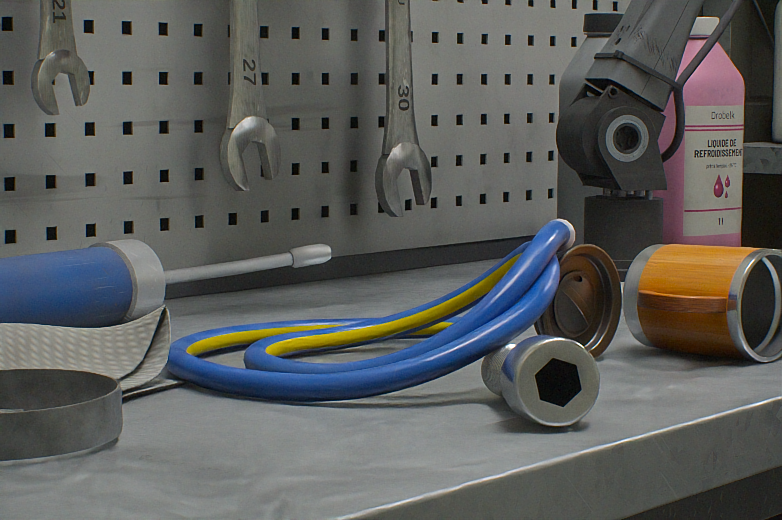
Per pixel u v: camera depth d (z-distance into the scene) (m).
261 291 1.522
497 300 1.025
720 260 1.150
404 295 1.500
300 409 0.985
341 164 1.611
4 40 1.319
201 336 1.156
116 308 1.260
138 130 1.424
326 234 1.602
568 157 1.512
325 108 1.590
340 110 1.605
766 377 1.098
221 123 1.493
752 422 1.006
